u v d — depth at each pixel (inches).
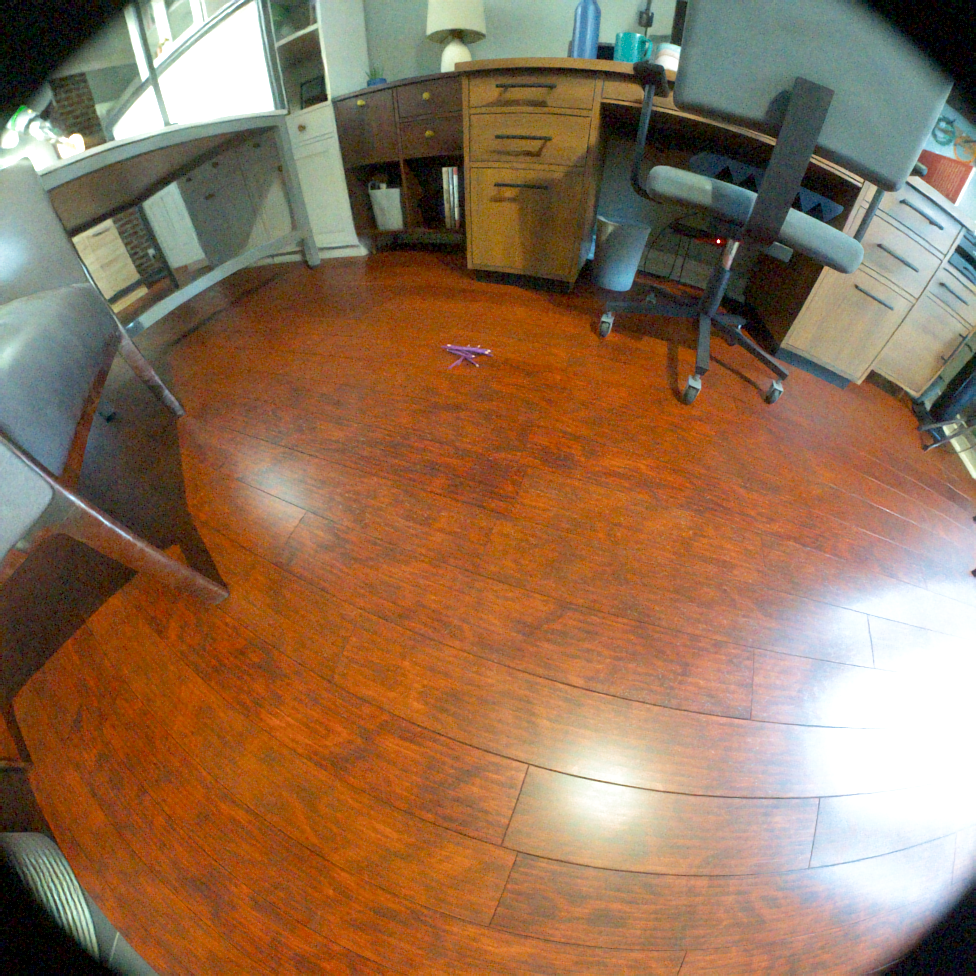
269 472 21.47
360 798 10.71
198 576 13.60
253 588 16.34
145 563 10.52
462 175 39.82
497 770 11.90
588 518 19.76
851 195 15.96
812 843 7.64
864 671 12.76
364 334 33.17
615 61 15.01
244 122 23.63
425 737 12.67
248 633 14.77
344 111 30.21
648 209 42.90
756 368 32.56
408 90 27.23
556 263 36.35
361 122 31.85
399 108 29.73
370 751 12.08
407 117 30.89
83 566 15.43
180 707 11.66
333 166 39.27
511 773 11.83
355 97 28.22
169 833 7.38
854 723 11.04
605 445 23.40
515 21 21.55
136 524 18.21
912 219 12.86
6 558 4.63
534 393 26.70
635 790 11.10
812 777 9.88
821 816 8.42
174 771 9.52
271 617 15.46
